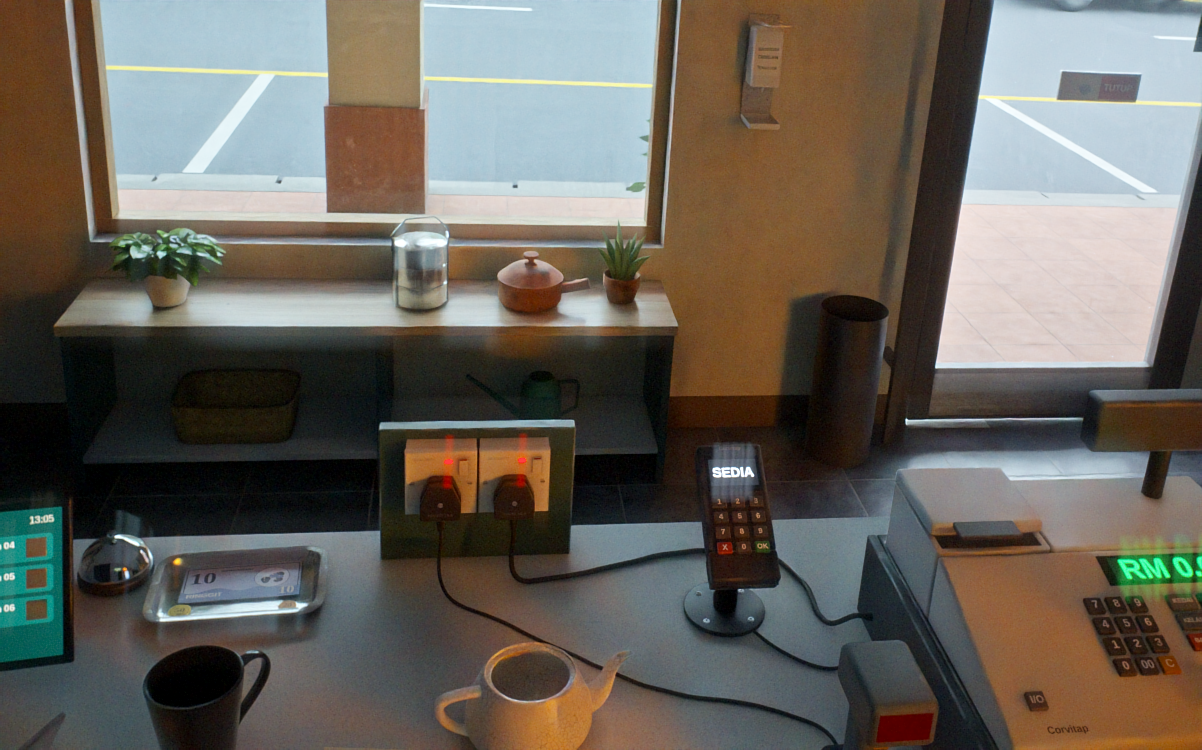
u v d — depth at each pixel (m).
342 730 1.198
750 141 3.382
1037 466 3.596
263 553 1.442
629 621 1.390
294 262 3.301
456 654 1.316
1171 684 1.126
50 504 1.246
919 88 3.404
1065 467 3.602
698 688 1.291
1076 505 1.334
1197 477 3.600
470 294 3.285
